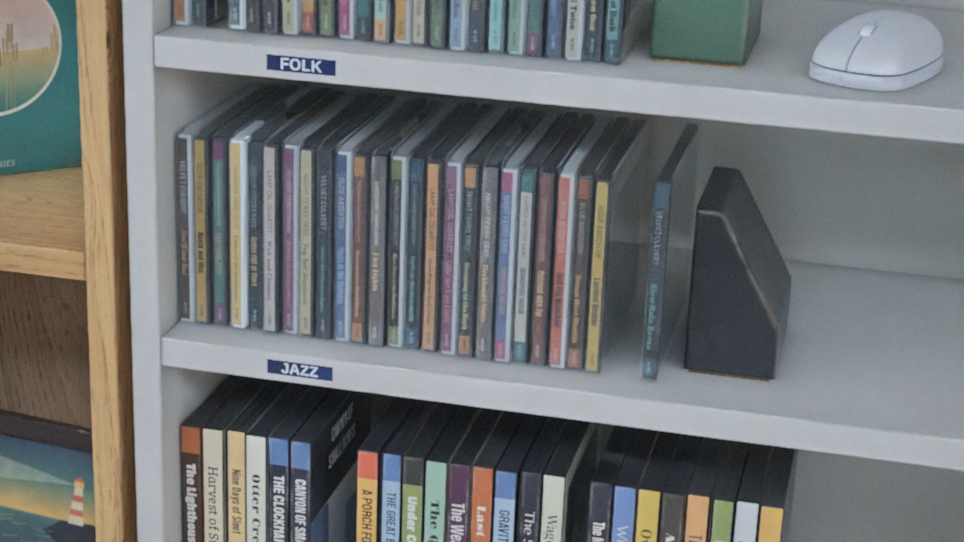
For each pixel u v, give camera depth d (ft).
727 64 3.490
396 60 3.465
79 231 3.873
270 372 3.740
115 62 3.640
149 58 3.577
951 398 3.631
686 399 3.578
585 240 3.585
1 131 4.183
